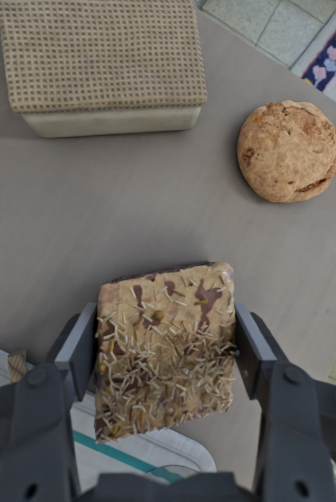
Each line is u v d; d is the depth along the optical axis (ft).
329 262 0.487
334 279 0.487
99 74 0.340
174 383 0.303
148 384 0.300
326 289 0.483
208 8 3.112
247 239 0.466
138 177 0.443
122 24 0.347
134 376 0.290
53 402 0.196
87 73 0.337
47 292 0.412
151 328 0.299
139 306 0.304
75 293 0.419
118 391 0.297
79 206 0.426
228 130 0.471
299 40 3.270
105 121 0.383
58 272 0.416
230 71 0.478
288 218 0.480
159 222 0.444
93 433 0.402
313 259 0.483
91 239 0.426
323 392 0.220
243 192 0.469
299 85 0.497
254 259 0.466
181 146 0.457
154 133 0.451
